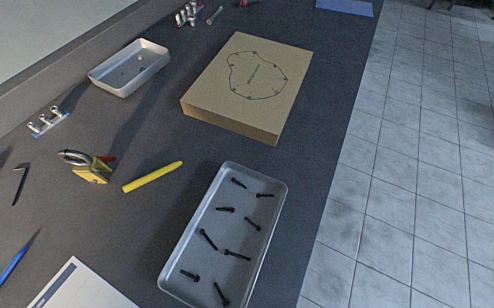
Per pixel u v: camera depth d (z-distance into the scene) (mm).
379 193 1390
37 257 353
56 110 482
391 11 2690
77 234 374
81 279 339
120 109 527
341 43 710
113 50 629
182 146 477
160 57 577
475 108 1832
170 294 300
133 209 400
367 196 1377
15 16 444
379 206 1344
